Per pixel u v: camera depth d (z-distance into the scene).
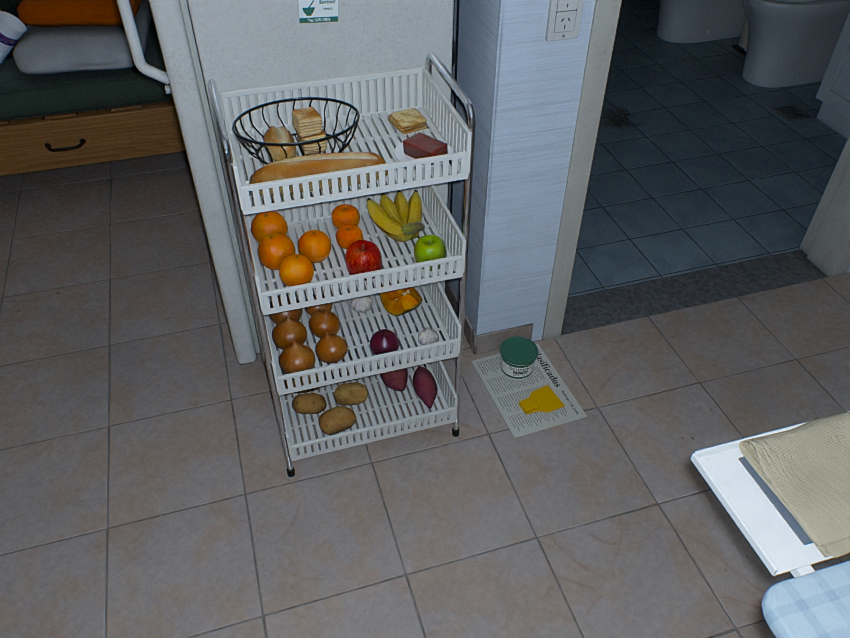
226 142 1.201
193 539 1.674
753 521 0.760
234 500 1.749
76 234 2.518
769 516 0.765
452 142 1.403
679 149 2.962
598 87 1.634
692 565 1.635
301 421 1.829
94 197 2.683
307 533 1.686
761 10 3.112
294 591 1.584
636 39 3.765
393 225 1.569
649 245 2.494
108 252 2.446
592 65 1.593
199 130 1.498
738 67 3.524
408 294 1.730
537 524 1.706
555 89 1.614
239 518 1.714
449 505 1.742
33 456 1.841
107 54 2.415
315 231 1.515
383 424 1.766
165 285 2.325
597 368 2.072
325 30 1.442
